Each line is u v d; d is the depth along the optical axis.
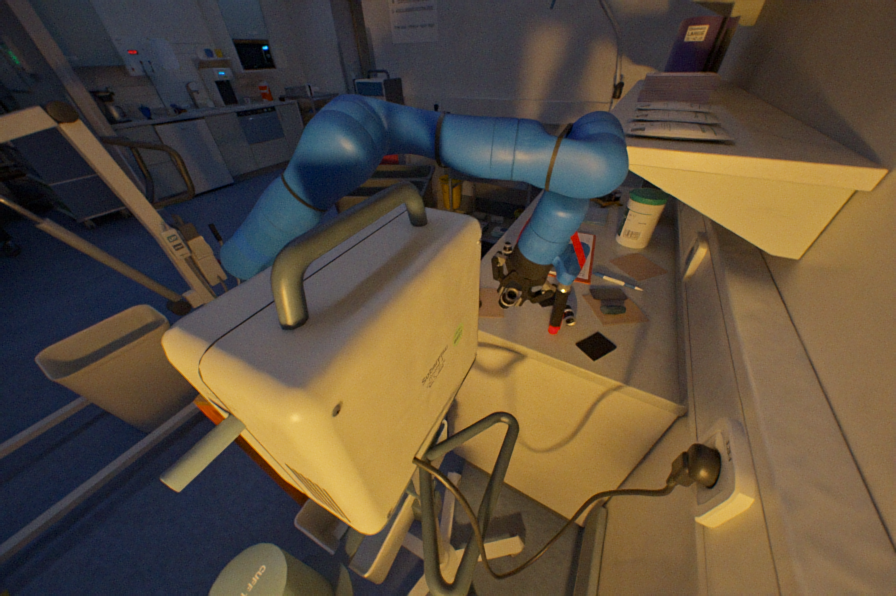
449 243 0.277
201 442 0.193
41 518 1.103
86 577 1.064
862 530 0.207
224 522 1.182
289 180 0.415
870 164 0.313
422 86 2.421
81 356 1.346
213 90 4.162
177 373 1.466
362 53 5.022
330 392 0.166
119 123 3.300
